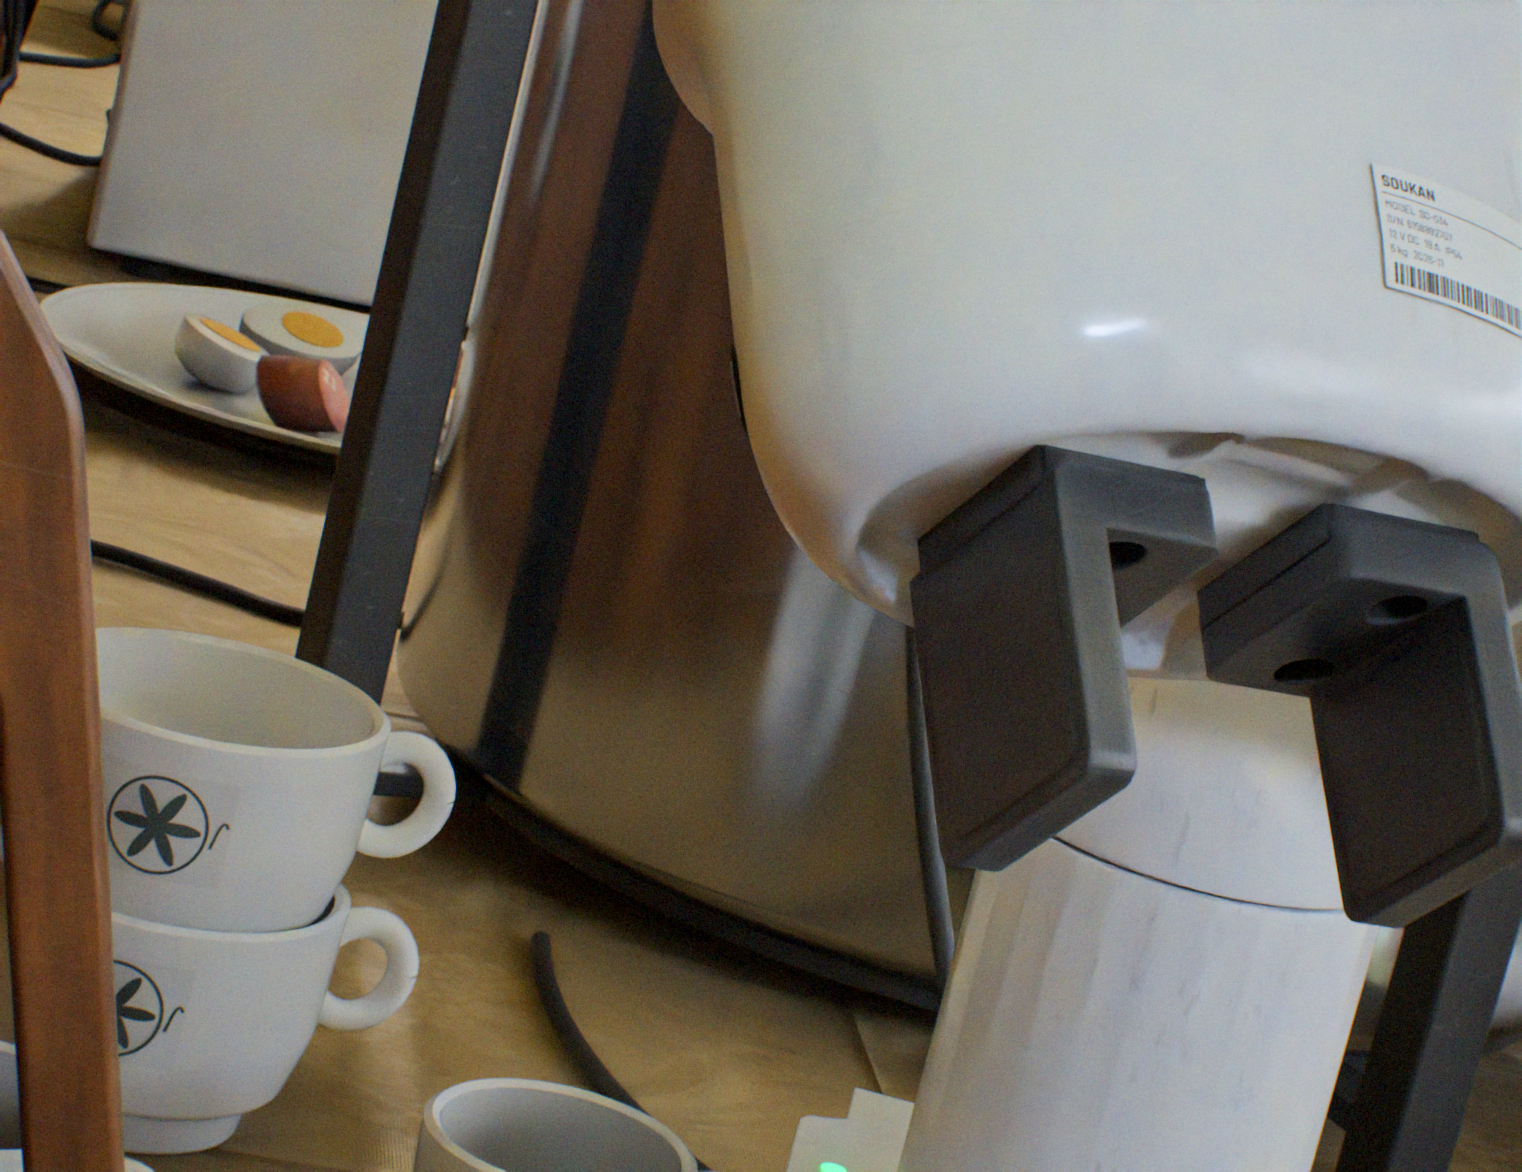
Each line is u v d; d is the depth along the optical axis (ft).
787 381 0.986
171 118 6.191
